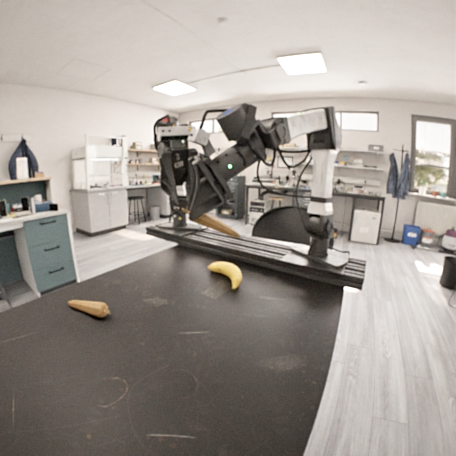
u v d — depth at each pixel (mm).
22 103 2652
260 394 294
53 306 479
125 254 2880
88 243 3259
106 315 474
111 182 4291
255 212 4504
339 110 3843
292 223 1328
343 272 617
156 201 5107
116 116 4238
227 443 218
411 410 725
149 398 281
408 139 3230
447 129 2779
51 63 2223
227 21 1791
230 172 448
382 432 667
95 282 622
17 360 296
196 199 458
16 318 407
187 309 521
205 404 277
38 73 2396
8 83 2364
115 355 359
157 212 4875
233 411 266
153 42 2179
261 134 455
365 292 1930
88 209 3430
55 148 3325
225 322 475
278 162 4680
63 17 1407
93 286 598
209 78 3376
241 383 316
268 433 229
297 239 1306
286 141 478
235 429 238
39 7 1165
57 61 2215
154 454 197
